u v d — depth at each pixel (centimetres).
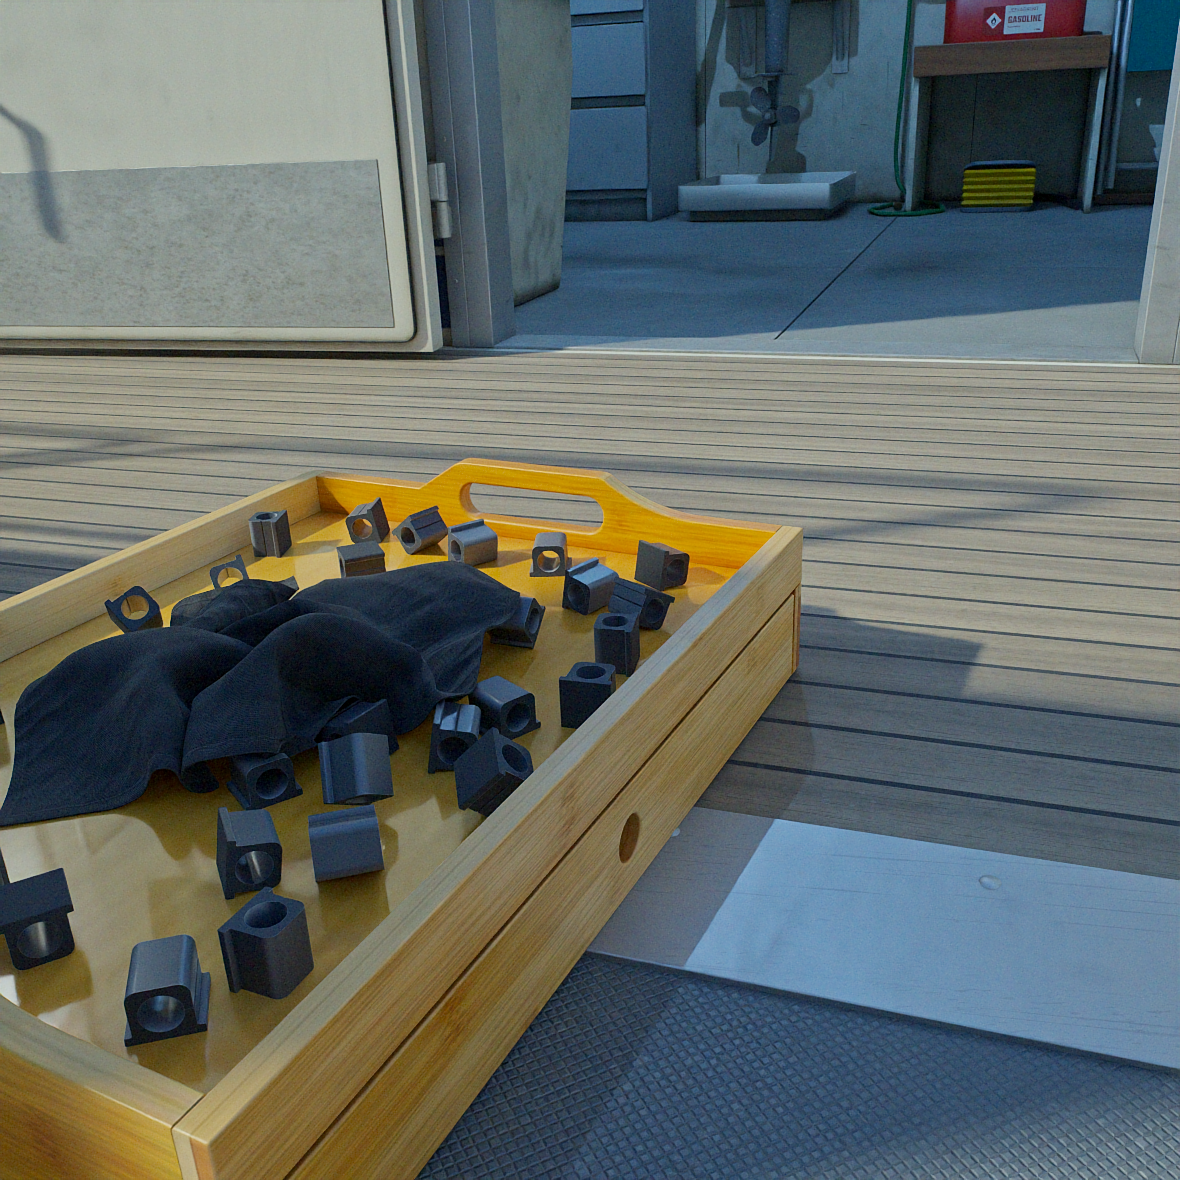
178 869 45.3
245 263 172.4
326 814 44.2
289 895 43.5
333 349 174.2
